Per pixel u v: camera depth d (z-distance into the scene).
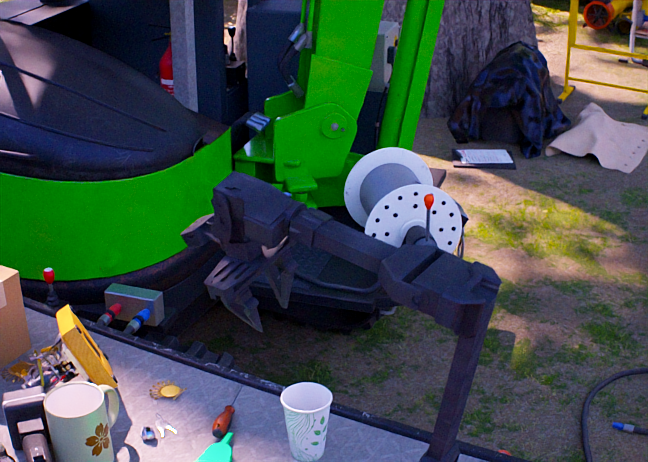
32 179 2.442
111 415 1.492
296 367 3.429
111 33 3.501
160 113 2.651
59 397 1.428
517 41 5.910
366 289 2.789
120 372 1.677
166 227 2.666
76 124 2.462
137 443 1.488
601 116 5.670
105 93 2.580
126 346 1.758
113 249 2.571
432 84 6.007
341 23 2.972
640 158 5.418
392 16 5.992
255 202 1.164
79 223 2.505
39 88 2.501
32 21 3.191
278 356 3.510
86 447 1.379
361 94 3.077
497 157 5.356
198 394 1.619
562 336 3.624
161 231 2.655
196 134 2.724
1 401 1.580
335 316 3.676
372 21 2.991
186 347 2.743
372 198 2.943
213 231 1.236
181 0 2.919
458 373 1.096
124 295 2.510
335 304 2.846
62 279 2.574
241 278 1.226
